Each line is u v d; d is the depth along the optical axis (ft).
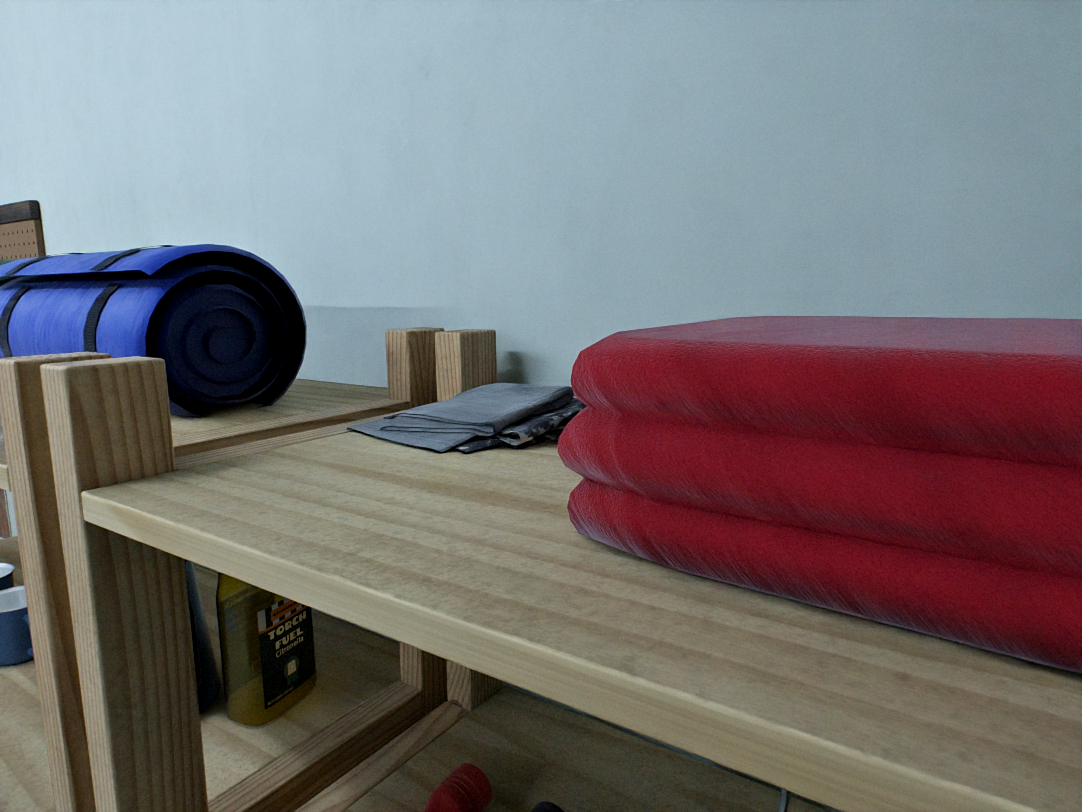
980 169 1.774
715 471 0.902
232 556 1.155
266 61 3.266
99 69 4.117
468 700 2.656
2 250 5.157
